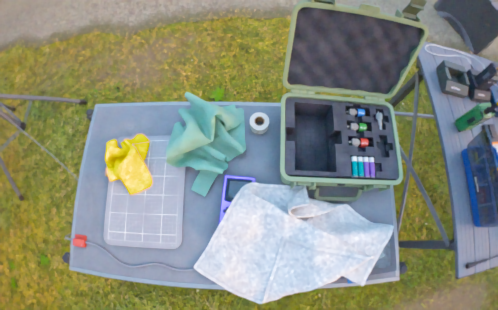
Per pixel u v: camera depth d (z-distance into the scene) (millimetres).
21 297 959
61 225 1119
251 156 645
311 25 468
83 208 585
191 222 589
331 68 553
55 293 997
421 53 635
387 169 557
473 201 488
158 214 587
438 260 1126
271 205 565
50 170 1208
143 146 622
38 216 1123
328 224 580
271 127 672
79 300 1005
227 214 564
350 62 531
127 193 600
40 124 1296
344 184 565
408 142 1330
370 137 583
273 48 1495
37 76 1413
